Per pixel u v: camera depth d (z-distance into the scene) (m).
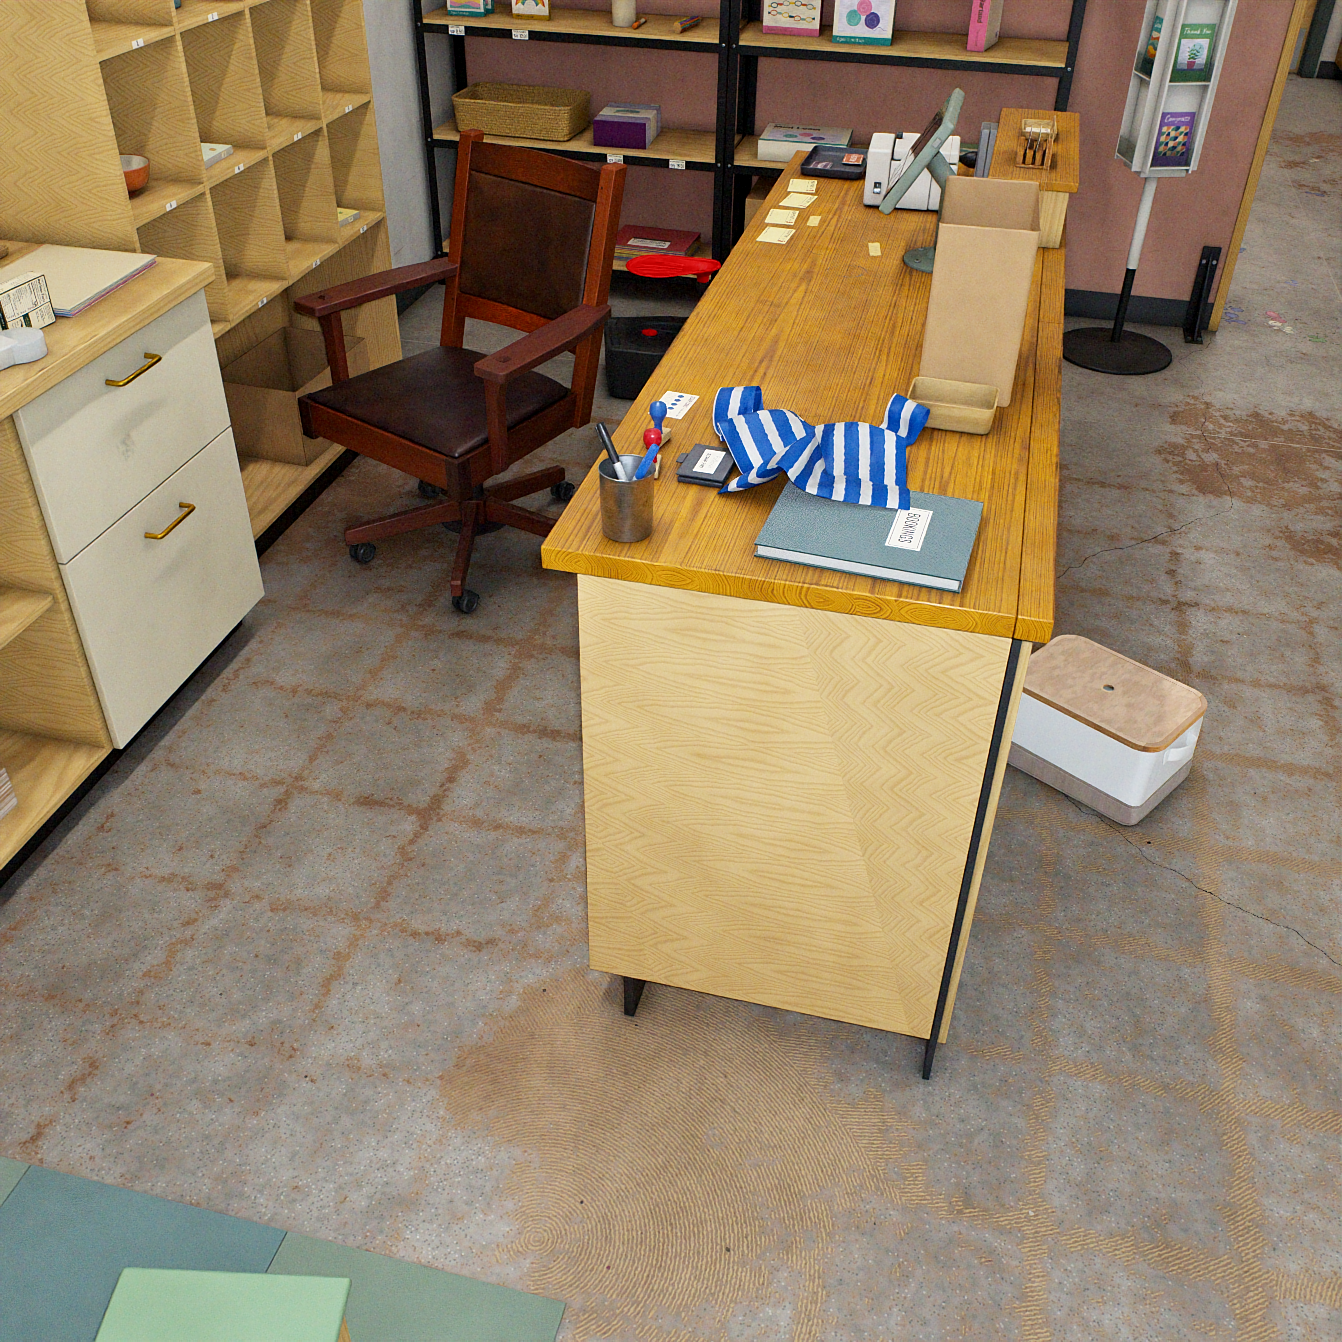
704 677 1.805
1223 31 3.936
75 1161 2.029
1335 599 3.370
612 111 4.695
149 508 2.623
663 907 2.091
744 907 2.045
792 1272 1.904
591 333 3.068
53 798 2.517
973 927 2.446
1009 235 1.958
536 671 3.068
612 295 5.006
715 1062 2.195
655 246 4.859
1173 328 4.827
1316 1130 2.108
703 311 2.424
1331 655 3.169
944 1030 2.104
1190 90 4.061
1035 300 2.495
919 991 2.057
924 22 4.468
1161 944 2.420
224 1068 2.170
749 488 1.882
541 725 2.907
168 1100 2.119
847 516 1.777
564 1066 2.184
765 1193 2.004
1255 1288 1.895
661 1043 2.224
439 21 4.507
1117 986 2.339
